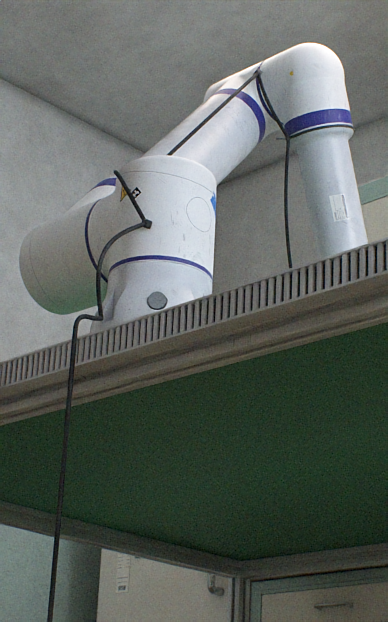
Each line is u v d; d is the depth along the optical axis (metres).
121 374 1.713
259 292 1.518
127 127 4.557
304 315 1.517
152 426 2.052
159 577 3.593
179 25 3.945
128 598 3.660
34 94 4.373
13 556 3.858
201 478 2.359
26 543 3.905
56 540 1.578
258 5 3.827
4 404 1.887
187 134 2.211
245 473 2.309
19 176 4.243
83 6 3.874
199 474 2.332
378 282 1.404
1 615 3.774
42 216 4.277
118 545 2.831
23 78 4.279
